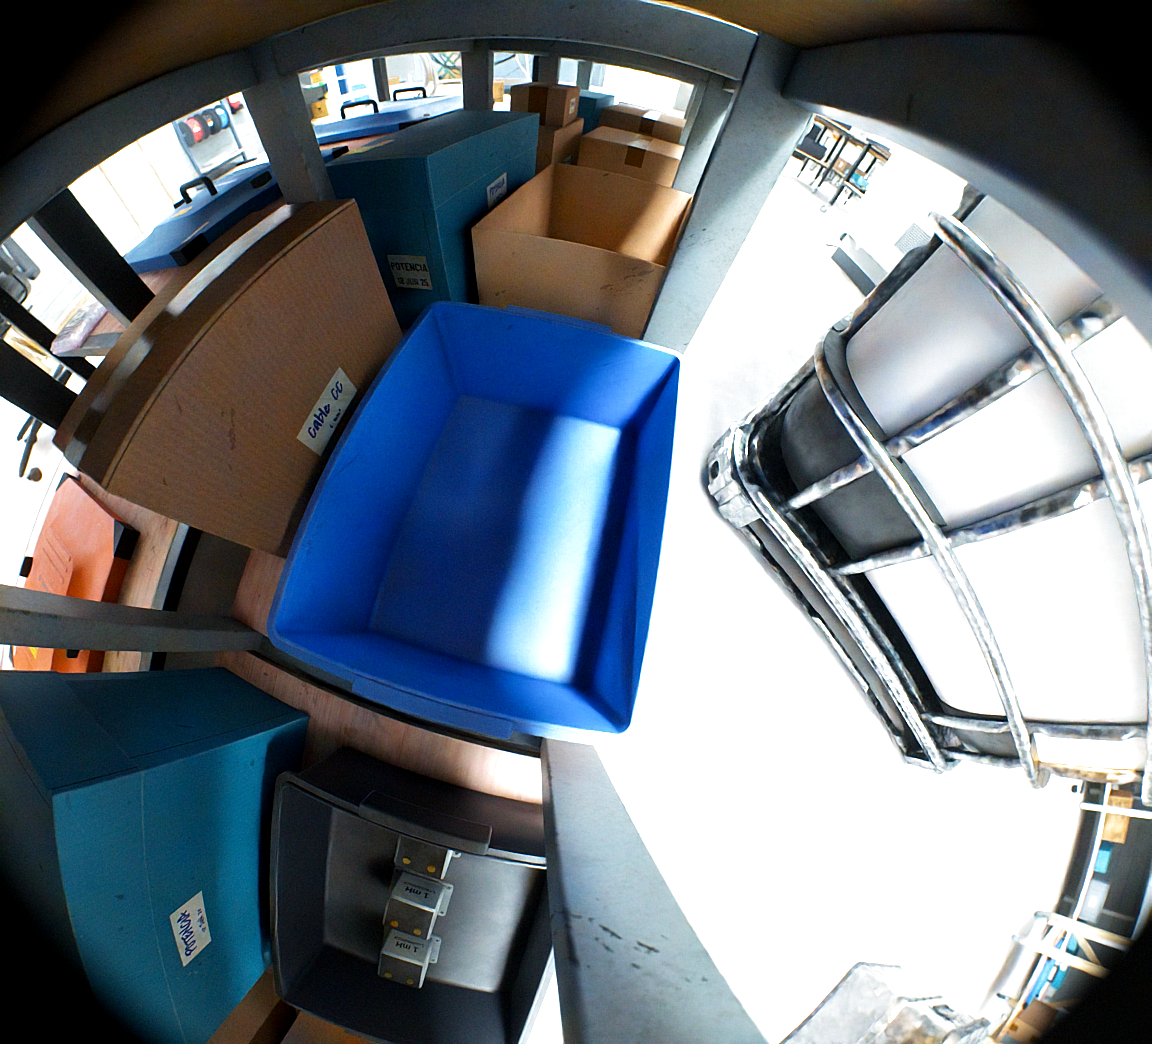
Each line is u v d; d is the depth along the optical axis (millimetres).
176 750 114
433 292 412
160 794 83
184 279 125
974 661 284
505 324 322
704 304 309
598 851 136
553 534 408
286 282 159
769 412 523
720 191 192
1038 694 189
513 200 380
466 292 460
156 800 77
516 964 205
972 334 160
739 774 445
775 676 511
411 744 307
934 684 386
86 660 140
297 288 172
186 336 109
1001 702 249
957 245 124
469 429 438
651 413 409
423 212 287
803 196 1903
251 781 181
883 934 288
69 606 83
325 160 302
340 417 285
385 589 355
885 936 284
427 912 192
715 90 283
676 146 613
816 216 1656
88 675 93
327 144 397
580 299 408
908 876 358
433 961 186
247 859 142
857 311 304
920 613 351
